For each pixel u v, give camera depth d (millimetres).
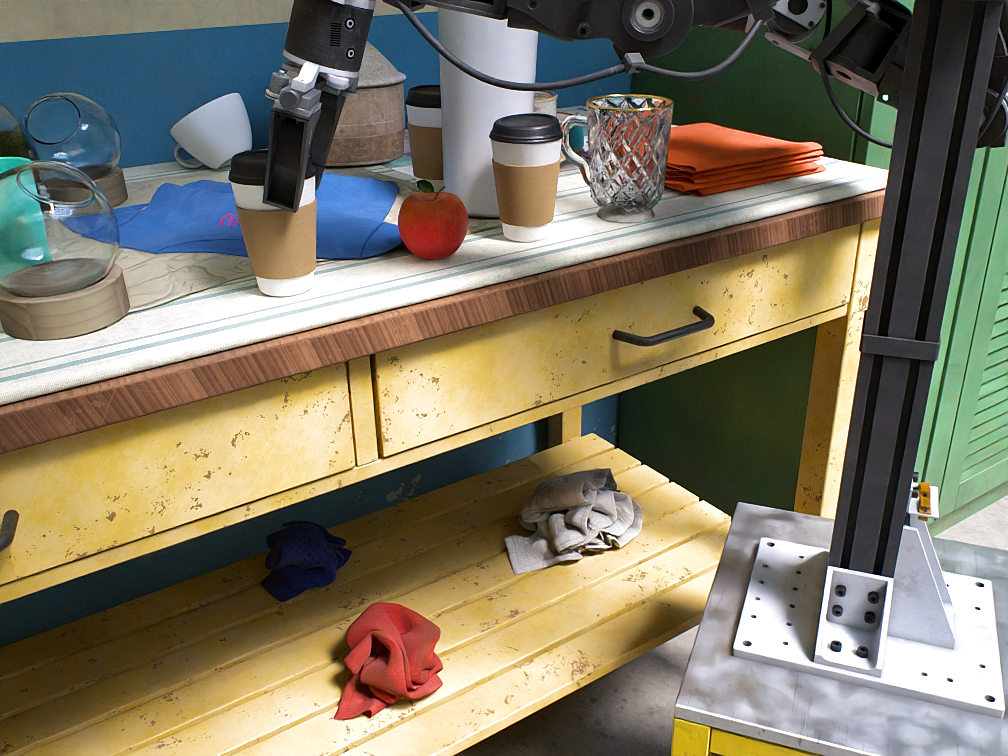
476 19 873
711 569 1393
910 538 896
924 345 817
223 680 1189
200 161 1157
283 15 1270
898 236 799
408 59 1394
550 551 1392
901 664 910
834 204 1044
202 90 1244
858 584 928
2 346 685
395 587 1352
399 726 1117
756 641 942
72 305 688
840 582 934
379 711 1133
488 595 1333
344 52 687
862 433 880
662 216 963
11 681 1193
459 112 915
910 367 840
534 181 856
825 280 1111
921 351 820
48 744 1100
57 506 682
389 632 1144
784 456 1570
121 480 703
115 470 698
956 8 711
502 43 883
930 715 865
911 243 789
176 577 1477
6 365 654
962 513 1963
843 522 914
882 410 855
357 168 1167
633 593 1332
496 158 862
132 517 718
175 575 1474
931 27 729
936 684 885
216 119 1120
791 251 1057
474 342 847
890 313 827
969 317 1615
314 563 1313
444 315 793
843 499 904
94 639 1261
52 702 1159
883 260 803
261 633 1267
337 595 1337
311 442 786
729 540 1113
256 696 1173
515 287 827
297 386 760
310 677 1192
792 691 894
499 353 868
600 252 877
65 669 1211
